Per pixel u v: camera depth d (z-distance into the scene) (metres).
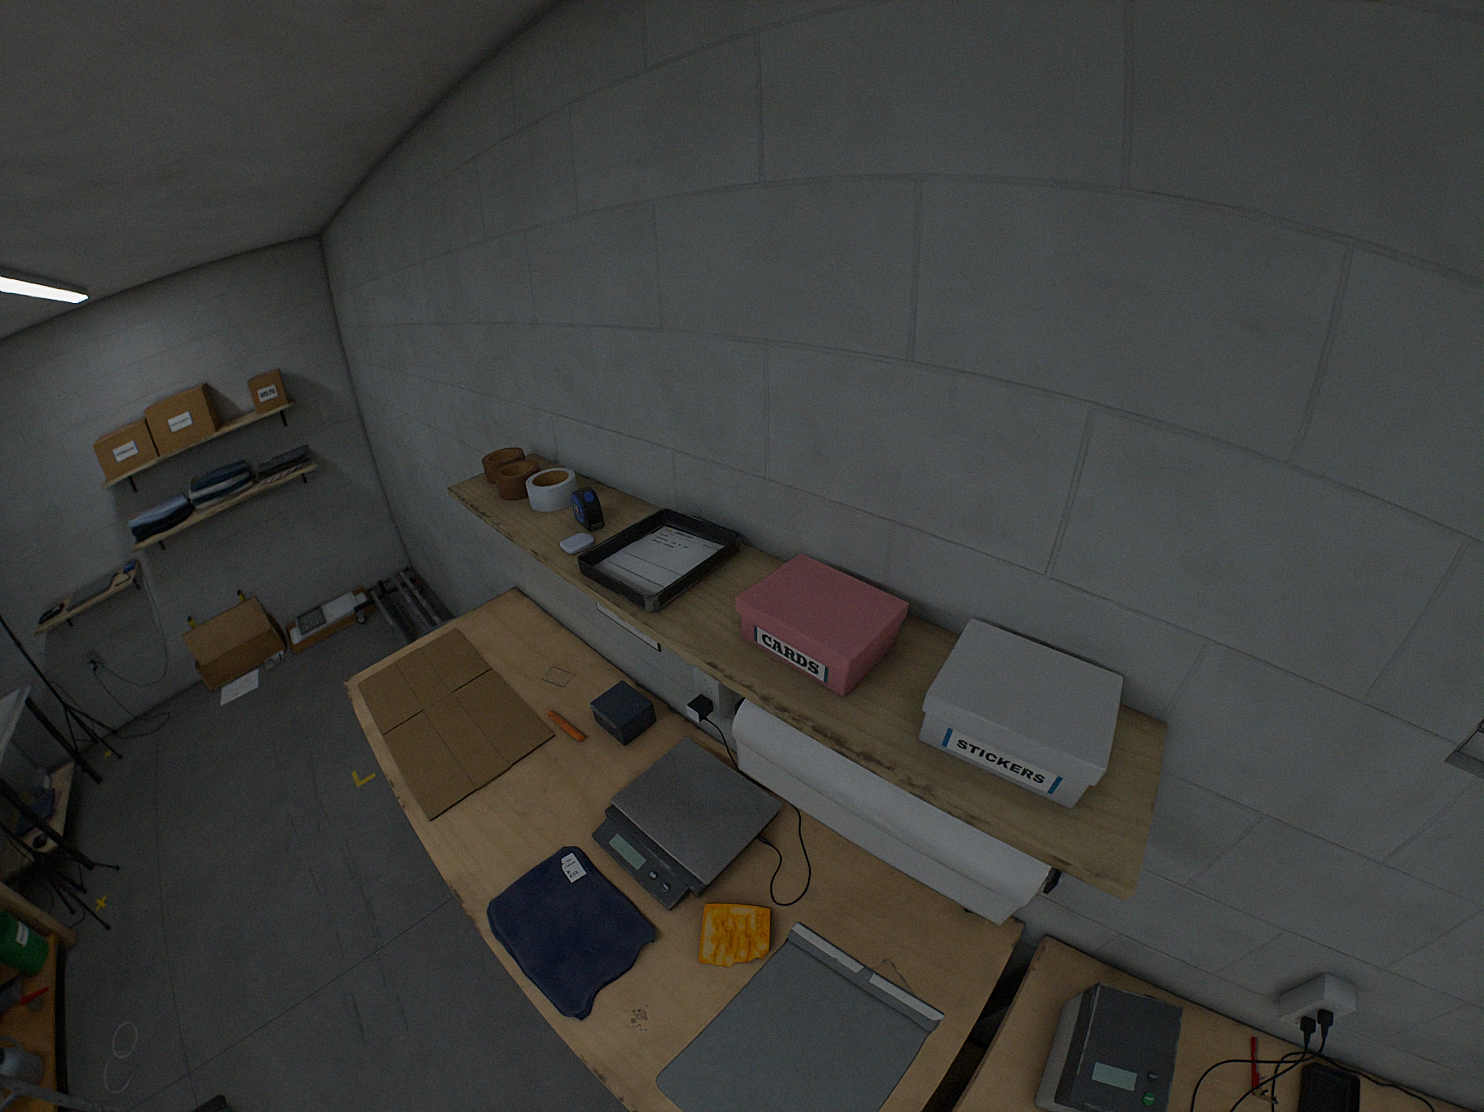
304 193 1.363
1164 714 0.474
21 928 0.648
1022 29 0.299
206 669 2.296
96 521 1.716
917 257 0.482
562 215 0.817
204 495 2.130
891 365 0.560
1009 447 0.505
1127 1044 0.441
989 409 0.504
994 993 0.840
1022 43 0.307
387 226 1.442
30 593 1.420
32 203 0.416
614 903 0.852
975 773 0.464
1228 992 0.474
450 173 1.021
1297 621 0.337
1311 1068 0.317
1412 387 0.205
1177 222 0.303
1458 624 0.208
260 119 0.662
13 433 1.217
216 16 0.306
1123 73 0.268
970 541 0.583
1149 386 0.381
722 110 0.535
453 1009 1.198
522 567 1.666
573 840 0.986
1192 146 0.263
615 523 0.929
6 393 1.138
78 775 1.572
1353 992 0.294
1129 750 0.453
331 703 2.376
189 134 0.567
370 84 0.716
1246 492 0.346
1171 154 0.278
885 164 0.453
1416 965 0.230
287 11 0.372
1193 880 0.492
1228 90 0.219
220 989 1.007
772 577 0.663
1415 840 0.249
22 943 0.618
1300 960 0.373
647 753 1.192
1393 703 0.268
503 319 1.103
